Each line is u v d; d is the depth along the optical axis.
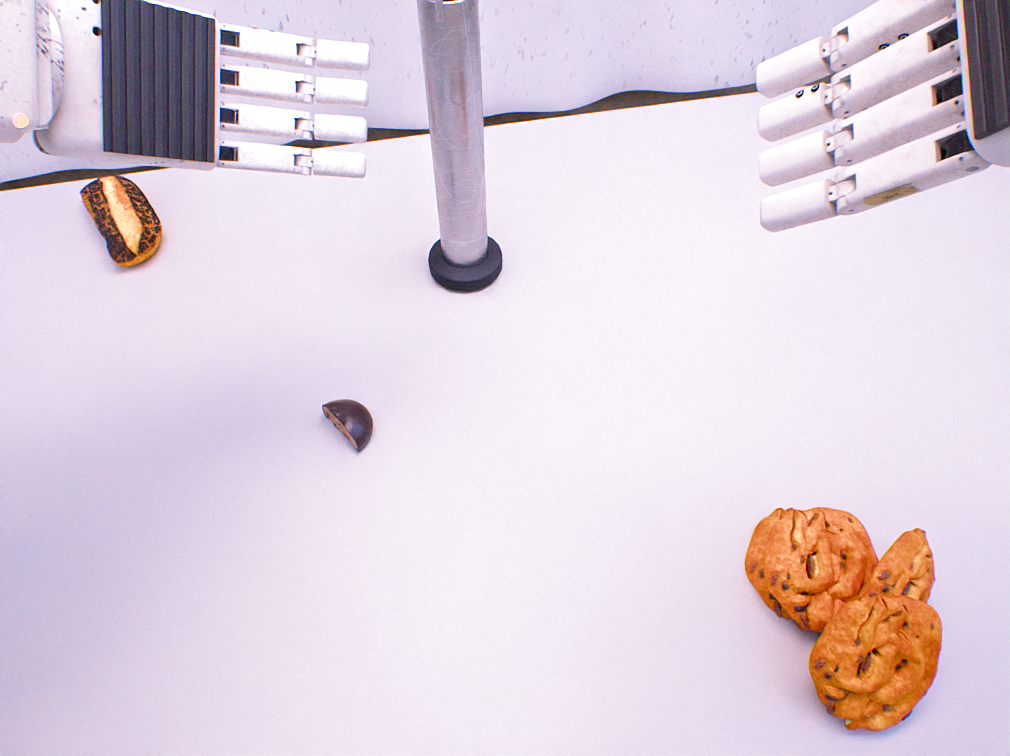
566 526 0.558
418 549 0.549
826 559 0.501
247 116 0.425
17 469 0.594
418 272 0.719
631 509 0.566
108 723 0.480
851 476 0.580
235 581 0.536
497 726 0.476
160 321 0.687
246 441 0.607
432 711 0.482
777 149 0.313
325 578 0.537
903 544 0.475
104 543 0.555
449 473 0.587
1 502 0.577
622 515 0.563
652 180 0.797
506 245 0.740
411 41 0.778
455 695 0.488
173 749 0.470
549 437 0.605
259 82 0.424
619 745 0.468
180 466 0.594
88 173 0.881
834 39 0.301
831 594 0.493
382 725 0.477
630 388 0.634
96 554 0.550
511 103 0.865
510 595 0.527
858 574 0.496
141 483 0.585
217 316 0.689
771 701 0.482
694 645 0.504
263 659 0.503
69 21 0.347
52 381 0.647
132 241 0.707
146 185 0.805
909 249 0.729
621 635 0.509
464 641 0.508
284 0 0.736
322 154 0.444
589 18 0.798
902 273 0.710
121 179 0.754
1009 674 0.489
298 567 0.542
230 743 0.472
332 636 0.512
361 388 0.638
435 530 0.558
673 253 0.730
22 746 0.472
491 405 0.625
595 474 0.584
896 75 0.274
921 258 0.721
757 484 0.577
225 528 0.561
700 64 0.868
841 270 0.713
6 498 0.579
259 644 0.509
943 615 0.514
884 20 0.280
